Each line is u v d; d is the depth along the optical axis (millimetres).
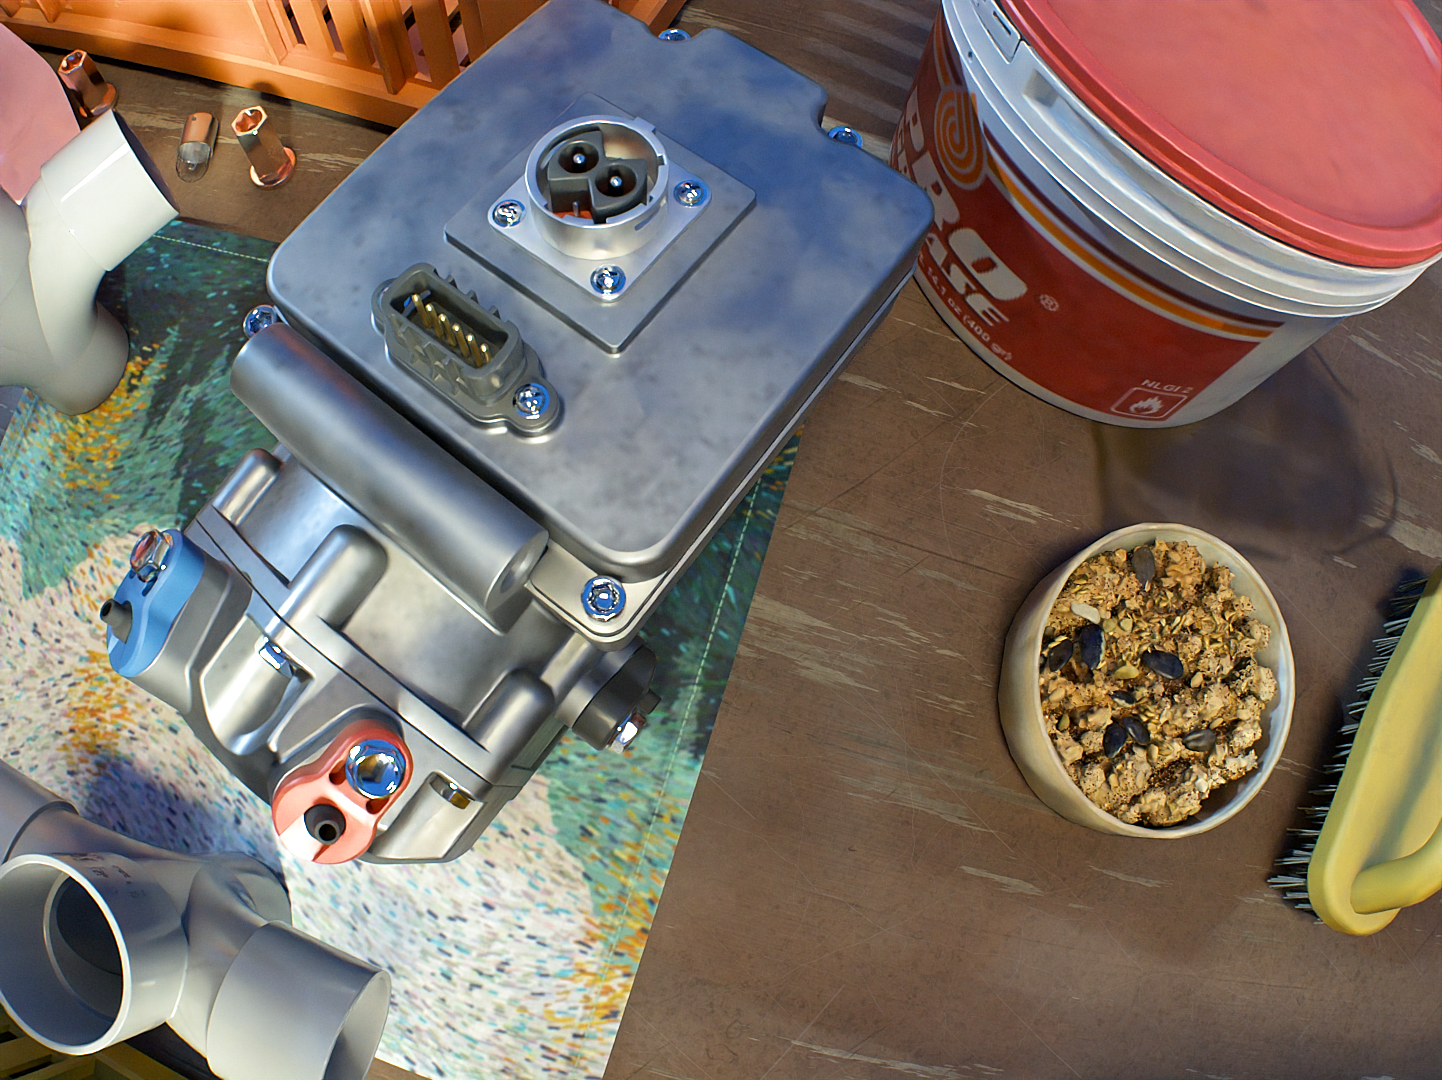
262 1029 187
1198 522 334
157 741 290
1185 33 217
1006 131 249
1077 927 297
